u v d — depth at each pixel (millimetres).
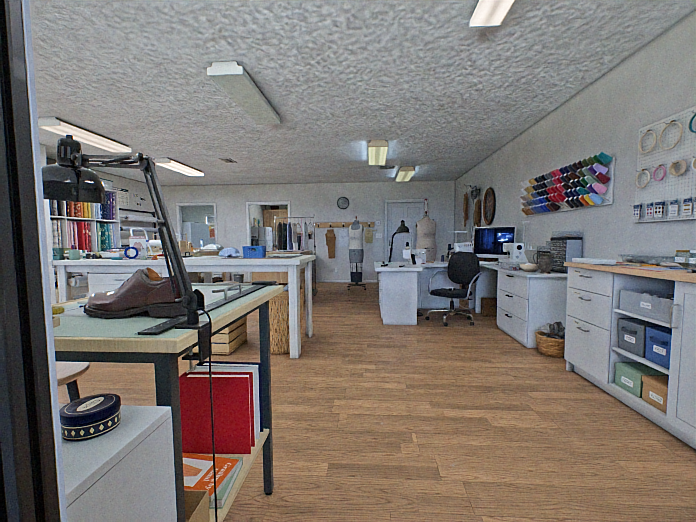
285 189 8829
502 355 3223
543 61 2856
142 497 566
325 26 2367
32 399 254
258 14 2235
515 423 2034
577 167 3355
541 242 4241
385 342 3661
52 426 268
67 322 818
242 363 1411
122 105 3709
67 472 464
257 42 2551
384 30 2417
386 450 1783
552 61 2857
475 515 1359
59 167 990
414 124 4398
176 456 753
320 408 2234
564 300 3382
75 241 6209
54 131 4255
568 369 2837
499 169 5617
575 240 3406
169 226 787
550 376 2723
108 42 2535
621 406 2228
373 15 2255
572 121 3582
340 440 1875
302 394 2440
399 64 2888
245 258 3282
